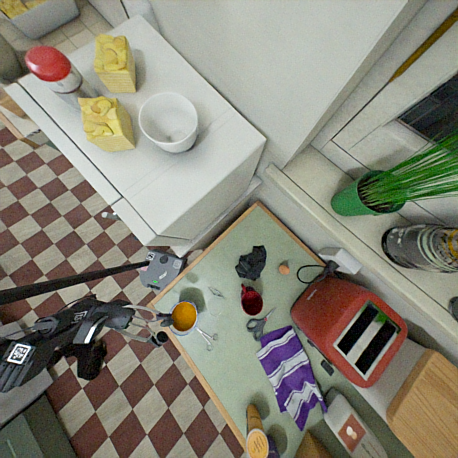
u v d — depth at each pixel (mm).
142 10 407
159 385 1160
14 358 314
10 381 312
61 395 1150
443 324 364
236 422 521
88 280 689
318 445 497
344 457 512
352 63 201
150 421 1122
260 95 326
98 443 1101
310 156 448
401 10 161
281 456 508
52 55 240
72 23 661
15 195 1443
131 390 1154
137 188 266
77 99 272
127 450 1094
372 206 330
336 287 496
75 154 280
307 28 211
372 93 298
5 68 559
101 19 671
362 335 406
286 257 630
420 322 476
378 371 393
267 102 324
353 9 177
